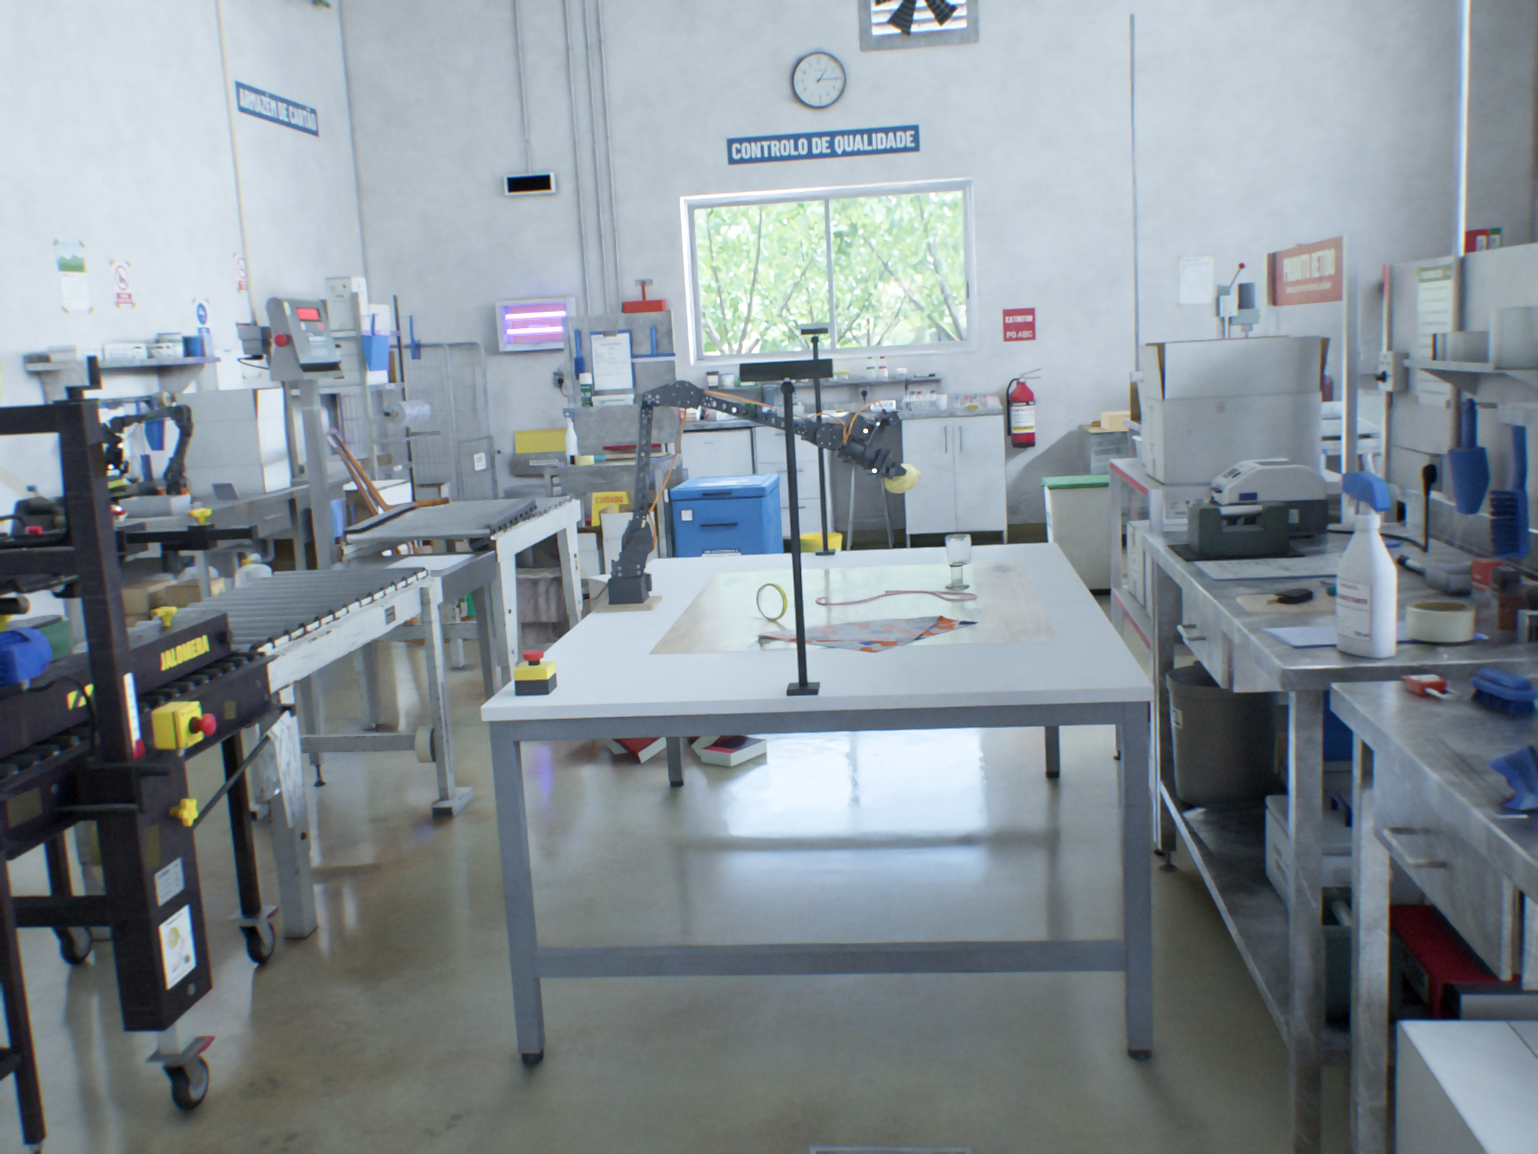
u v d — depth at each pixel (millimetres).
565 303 9797
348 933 3599
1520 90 8978
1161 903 3503
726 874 3856
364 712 5588
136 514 6175
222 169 7986
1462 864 1582
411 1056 2942
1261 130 9176
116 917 2598
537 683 2826
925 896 3628
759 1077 2779
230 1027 3118
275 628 3685
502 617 5444
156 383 7228
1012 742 4940
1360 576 2177
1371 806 2015
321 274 9226
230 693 3199
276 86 8688
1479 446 2803
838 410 9518
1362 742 2002
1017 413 9458
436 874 3978
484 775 4899
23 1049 2343
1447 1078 1890
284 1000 3237
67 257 6522
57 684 2654
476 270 9855
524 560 9654
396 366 10023
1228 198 9263
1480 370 2524
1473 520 3114
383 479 10125
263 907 3434
